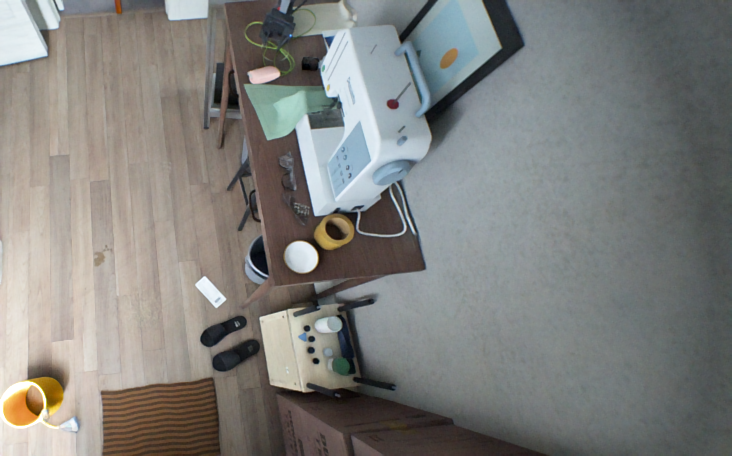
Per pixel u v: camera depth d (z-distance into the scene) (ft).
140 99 6.121
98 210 5.562
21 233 5.435
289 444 4.396
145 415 4.761
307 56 3.351
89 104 6.076
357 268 2.804
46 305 5.150
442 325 2.732
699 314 1.344
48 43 6.407
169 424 4.738
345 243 2.689
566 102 1.711
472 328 2.442
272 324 4.705
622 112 1.504
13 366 4.917
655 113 1.402
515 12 1.906
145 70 6.286
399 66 2.119
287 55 3.348
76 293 5.204
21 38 5.840
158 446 4.663
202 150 5.877
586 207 1.677
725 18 1.203
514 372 2.156
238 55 3.339
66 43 6.418
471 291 2.415
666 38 1.349
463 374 2.572
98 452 4.650
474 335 2.431
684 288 1.376
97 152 5.832
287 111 3.063
